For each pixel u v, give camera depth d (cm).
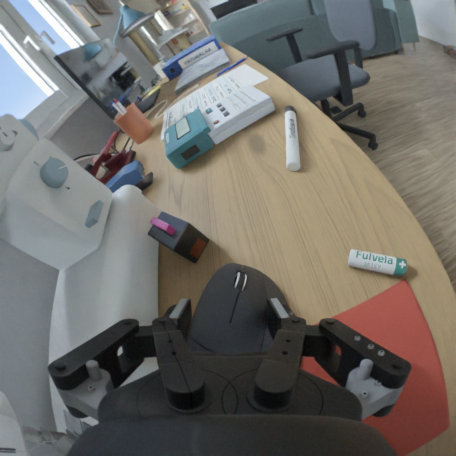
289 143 24.2
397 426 7.0
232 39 129.9
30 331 27.2
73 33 68.5
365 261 14.3
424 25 111.2
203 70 62.6
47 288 36.2
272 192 23.7
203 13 293.1
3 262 26.9
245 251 21.5
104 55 59.8
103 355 6.6
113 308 16.5
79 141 61.2
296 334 8.0
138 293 19.9
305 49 139.7
